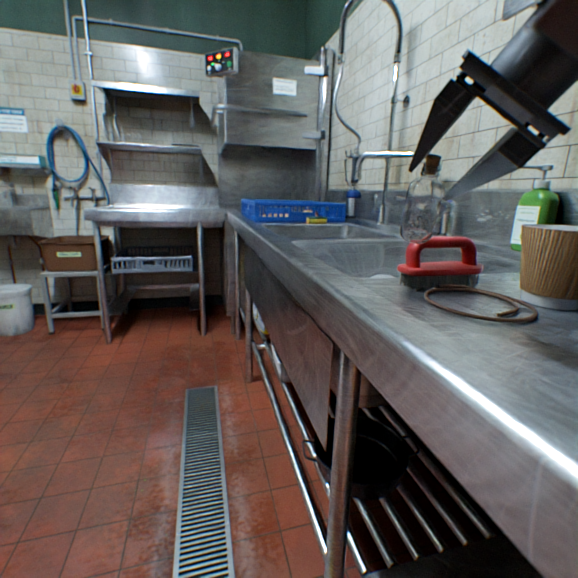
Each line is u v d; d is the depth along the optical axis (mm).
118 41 2385
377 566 939
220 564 939
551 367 307
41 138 2401
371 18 1695
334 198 2165
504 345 350
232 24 2545
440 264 576
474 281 568
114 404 1603
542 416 205
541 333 384
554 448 180
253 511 1089
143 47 2432
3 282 2551
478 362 270
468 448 231
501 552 674
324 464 894
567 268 445
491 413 214
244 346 2244
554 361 318
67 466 1241
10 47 2238
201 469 1245
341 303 436
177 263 2245
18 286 2427
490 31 1018
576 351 341
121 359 2024
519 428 197
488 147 1040
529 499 188
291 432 1453
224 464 1272
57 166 2466
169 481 1191
